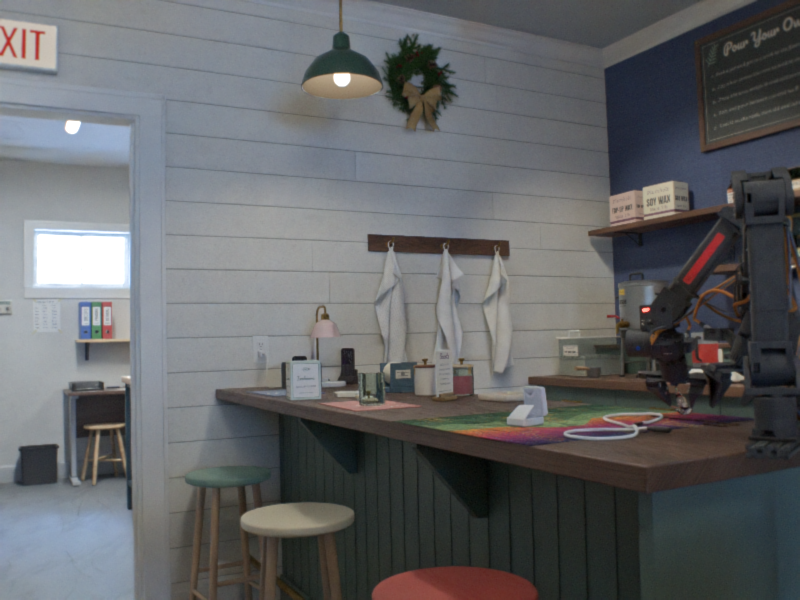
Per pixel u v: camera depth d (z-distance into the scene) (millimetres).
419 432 1657
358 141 3574
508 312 3810
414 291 3666
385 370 2764
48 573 3687
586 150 4228
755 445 1105
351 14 3579
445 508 2089
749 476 1207
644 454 1182
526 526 1769
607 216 4271
